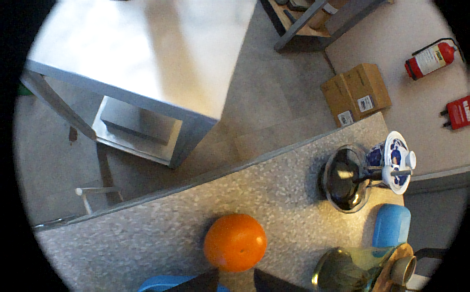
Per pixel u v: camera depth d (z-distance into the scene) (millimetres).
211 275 101
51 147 782
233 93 1282
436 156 1017
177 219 192
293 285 84
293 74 1508
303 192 253
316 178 265
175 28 246
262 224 224
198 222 199
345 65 1594
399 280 124
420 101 1066
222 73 257
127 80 209
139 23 227
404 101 1193
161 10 243
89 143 895
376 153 267
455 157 858
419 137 1138
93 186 859
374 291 131
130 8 225
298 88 1494
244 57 1375
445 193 846
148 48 226
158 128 829
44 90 328
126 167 957
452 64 735
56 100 400
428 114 1028
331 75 1689
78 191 224
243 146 1231
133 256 164
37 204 664
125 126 774
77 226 146
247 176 230
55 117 820
